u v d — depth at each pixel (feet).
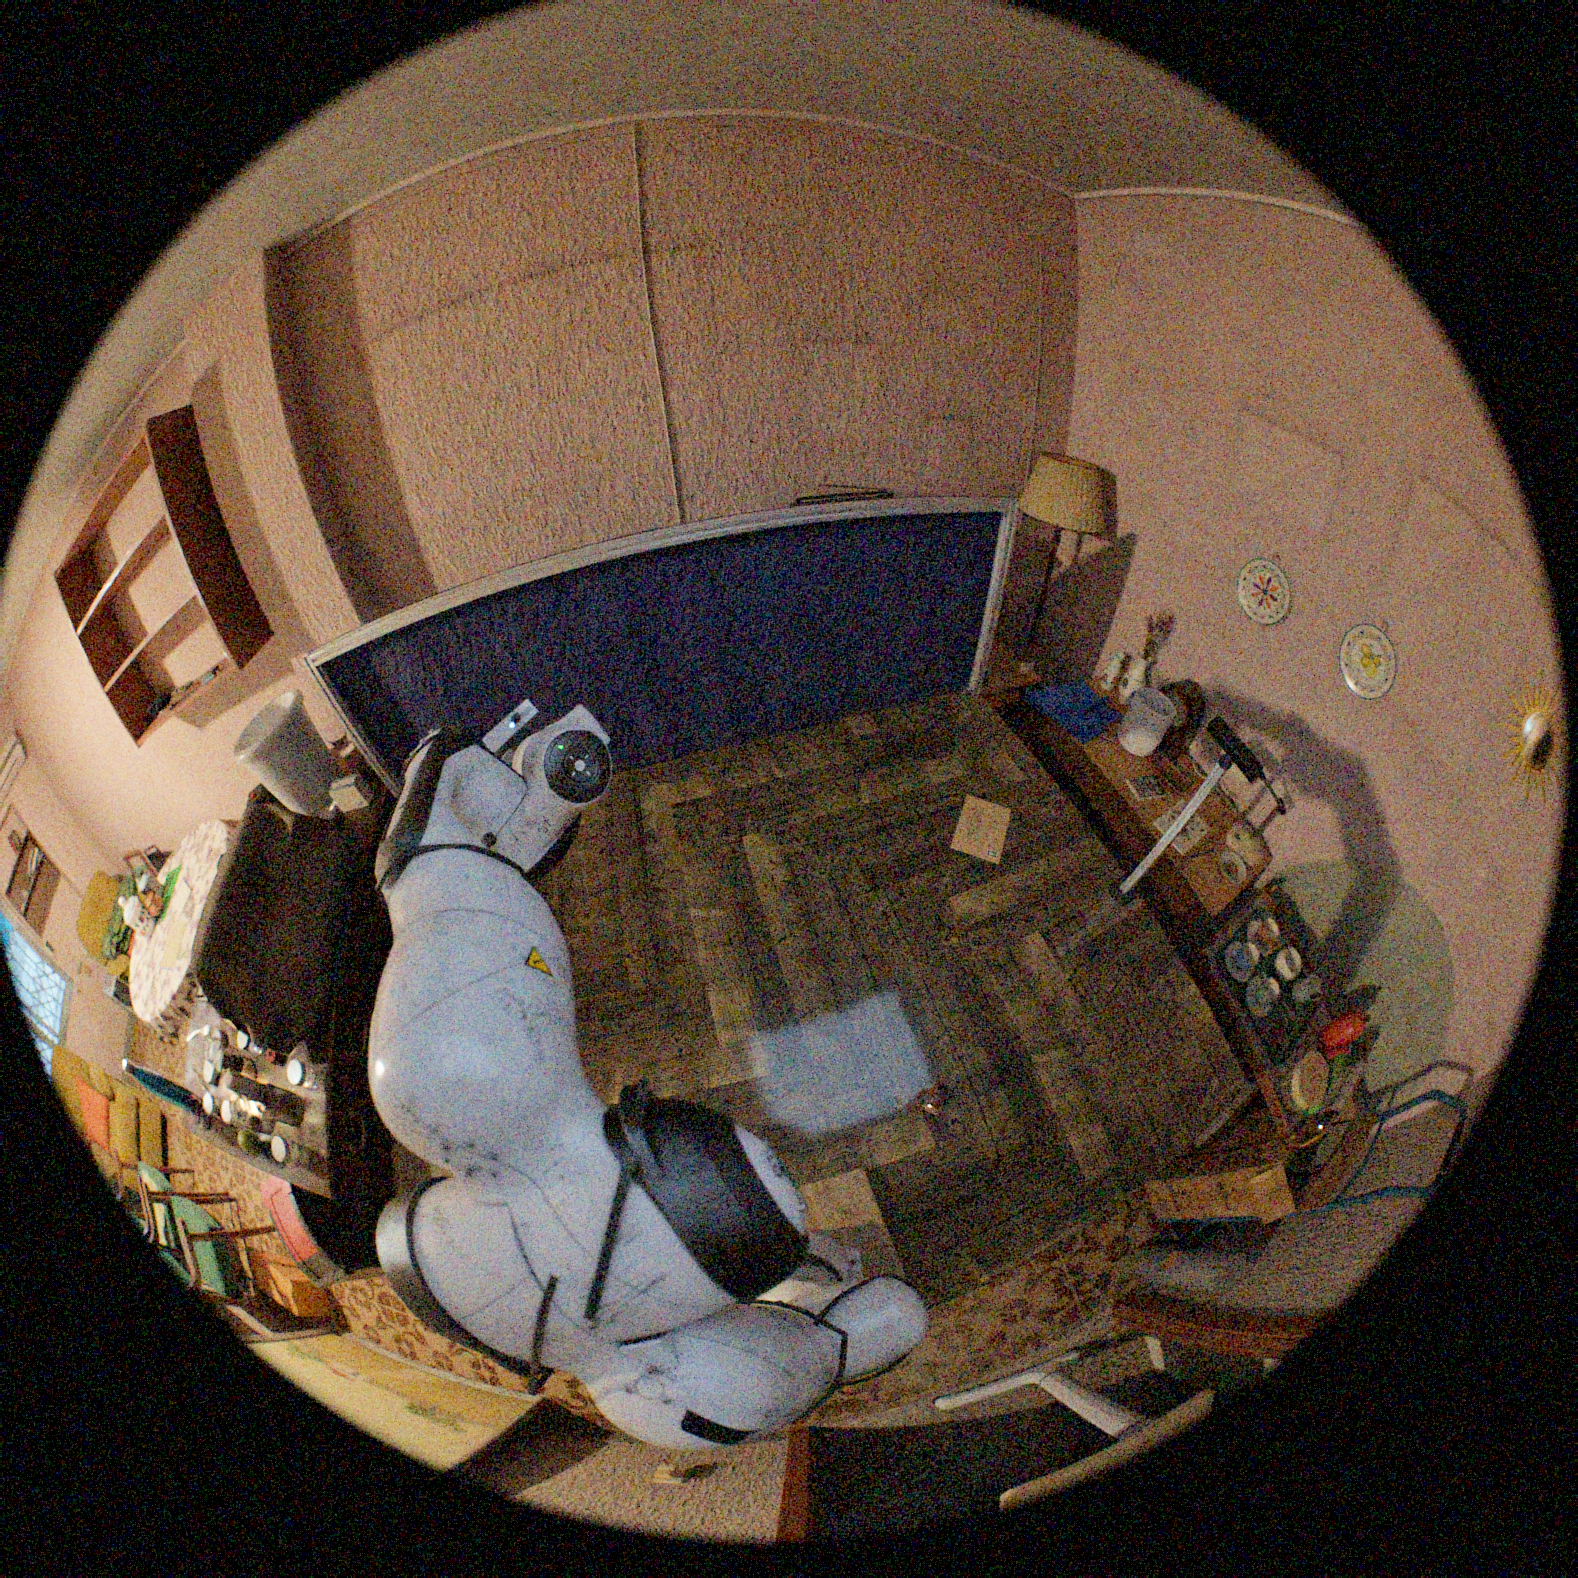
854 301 2.954
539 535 3.837
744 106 1.159
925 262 2.677
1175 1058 1.805
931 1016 2.352
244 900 1.787
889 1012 2.401
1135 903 2.636
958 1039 2.230
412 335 2.067
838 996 2.501
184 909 2.712
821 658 3.691
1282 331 1.038
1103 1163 1.496
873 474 4.297
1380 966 1.361
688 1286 0.311
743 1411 0.169
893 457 4.200
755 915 2.920
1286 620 2.414
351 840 2.784
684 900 3.022
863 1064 2.197
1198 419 2.493
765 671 3.639
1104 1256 2.057
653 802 3.648
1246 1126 1.987
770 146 1.605
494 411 2.893
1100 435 3.797
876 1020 2.375
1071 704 4.510
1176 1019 1.982
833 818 3.434
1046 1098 1.877
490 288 2.069
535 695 3.183
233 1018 1.289
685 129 1.332
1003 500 2.952
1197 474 2.827
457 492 3.258
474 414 2.838
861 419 3.849
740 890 3.058
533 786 1.319
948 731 4.008
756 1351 0.294
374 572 3.386
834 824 3.395
